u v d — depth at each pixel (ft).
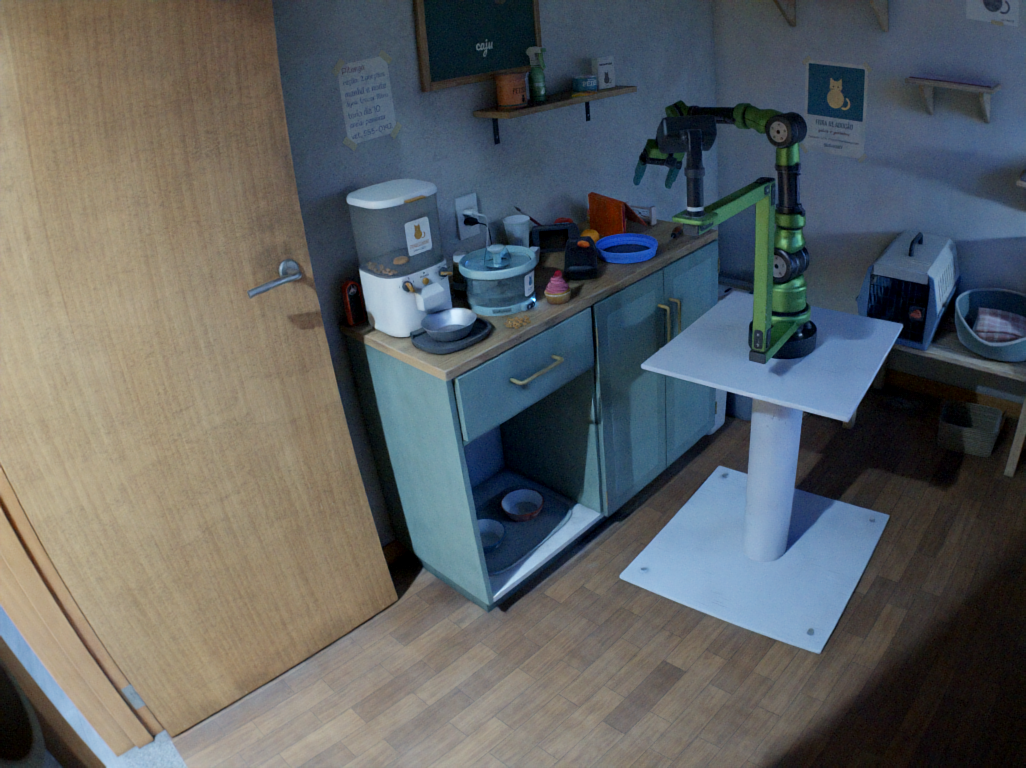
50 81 3.163
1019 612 5.151
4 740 0.691
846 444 8.047
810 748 4.374
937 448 7.719
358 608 5.841
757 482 6.070
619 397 6.565
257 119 4.351
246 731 4.607
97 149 3.520
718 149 9.831
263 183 4.496
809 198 9.155
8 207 3.119
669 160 5.705
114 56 3.455
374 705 5.033
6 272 3.175
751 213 9.832
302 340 4.987
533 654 5.588
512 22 6.483
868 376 5.091
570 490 7.057
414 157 6.050
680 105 5.653
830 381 5.081
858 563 6.156
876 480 7.348
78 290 3.591
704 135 3.687
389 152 5.840
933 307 7.051
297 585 5.286
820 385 5.043
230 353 4.544
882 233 8.612
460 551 5.803
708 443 8.363
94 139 3.489
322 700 5.038
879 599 5.727
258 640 5.028
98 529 3.855
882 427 8.277
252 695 4.995
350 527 5.634
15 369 3.297
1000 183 7.335
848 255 9.042
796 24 8.399
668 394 7.242
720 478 7.647
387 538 6.662
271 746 4.499
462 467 5.268
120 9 3.395
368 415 6.048
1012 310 7.548
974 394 8.329
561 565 6.628
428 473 5.659
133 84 3.607
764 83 9.005
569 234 6.970
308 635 5.437
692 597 6.040
